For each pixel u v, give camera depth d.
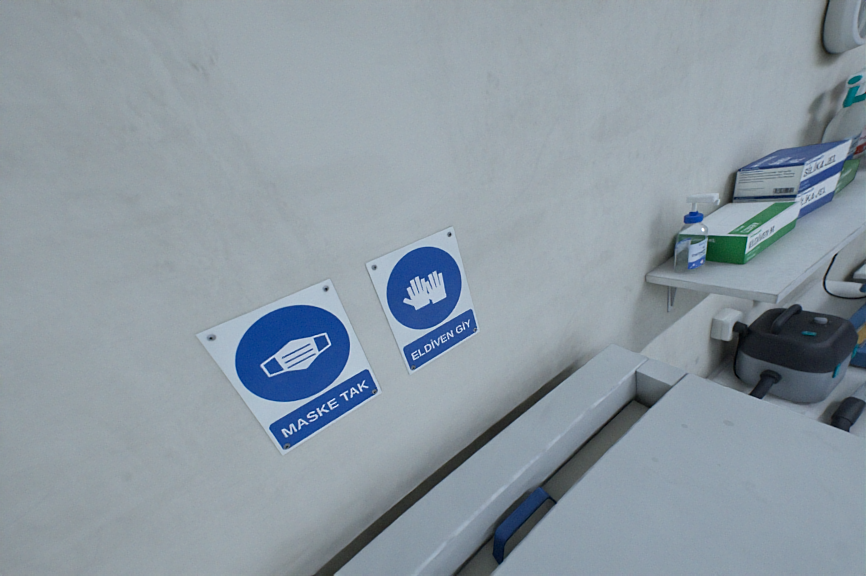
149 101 0.283
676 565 0.345
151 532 0.362
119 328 0.306
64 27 0.257
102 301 0.296
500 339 0.579
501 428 0.640
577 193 0.593
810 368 0.952
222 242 0.328
